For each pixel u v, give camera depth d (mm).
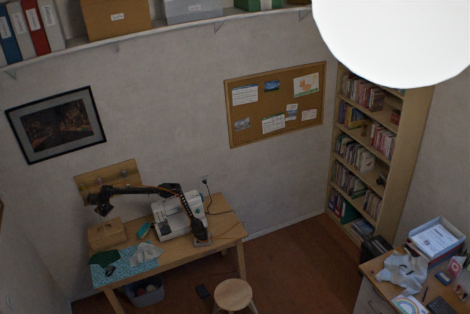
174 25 1935
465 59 580
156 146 2660
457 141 2365
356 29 577
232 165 3076
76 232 2779
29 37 1639
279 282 3291
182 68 2390
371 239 3085
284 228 3830
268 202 3529
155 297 3086
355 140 3258
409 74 613
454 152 2422
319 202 3867
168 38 2224
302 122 3107
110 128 2416
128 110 2399
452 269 2306
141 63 2247
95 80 2177
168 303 3156
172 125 2616
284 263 3463
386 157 2786
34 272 2492
